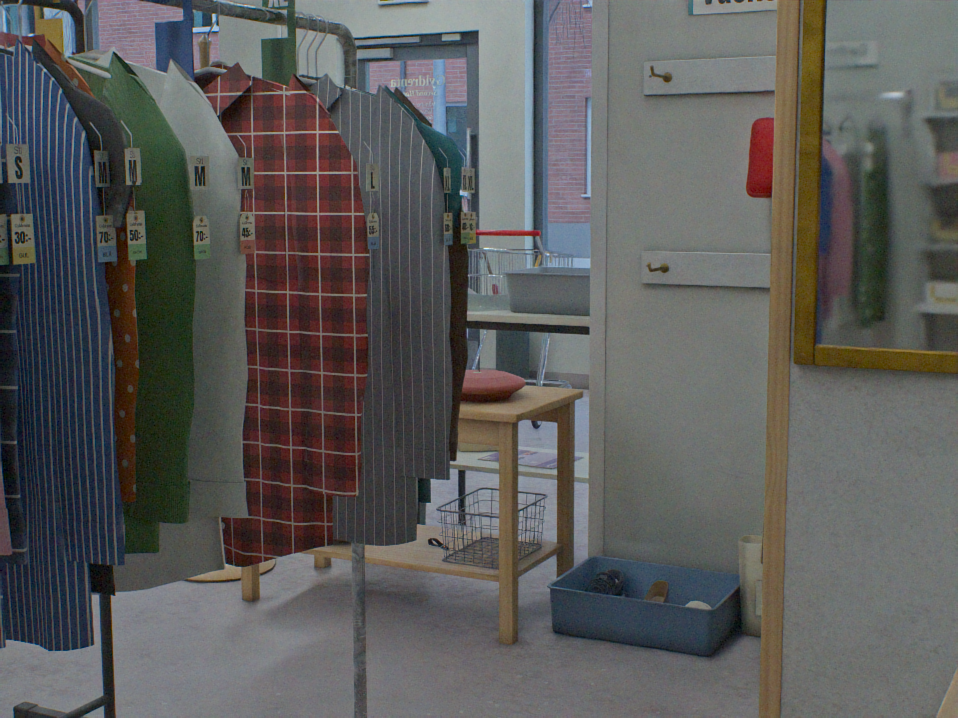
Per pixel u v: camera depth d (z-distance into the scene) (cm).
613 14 372.7
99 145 152.7
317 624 371.6
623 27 371.9
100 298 153.3
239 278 175.9
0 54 155.5
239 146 205.7
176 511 169.0
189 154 175.9
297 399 205.9
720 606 348.9
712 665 339.3
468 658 344.8
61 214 153.1
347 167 197.3
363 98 224.1
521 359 779.6
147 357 166.5
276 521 210.5
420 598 394.4
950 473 224.7
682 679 329.8
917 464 227.0
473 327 429.7
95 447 155.3
